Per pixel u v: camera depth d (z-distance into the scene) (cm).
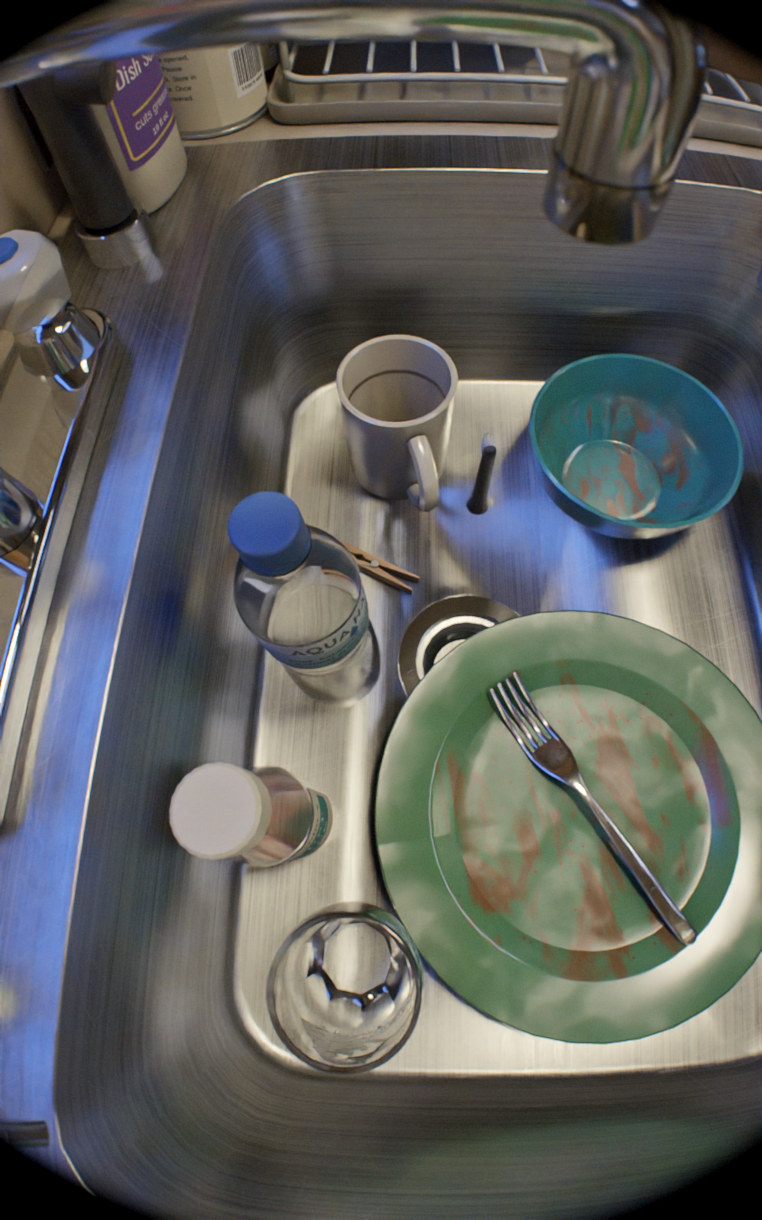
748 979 32.0
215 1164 20.8
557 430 44.7
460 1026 31.9
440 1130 25.3
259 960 33.7
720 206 34.5
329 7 6.7
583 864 34.7
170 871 26.6
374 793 37.3
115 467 25.9
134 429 26.7
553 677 38.8
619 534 39.0
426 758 36.4
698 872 34.0
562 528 44.2
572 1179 20.5
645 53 6.9
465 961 31.8
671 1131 23.6
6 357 29.7
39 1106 16.3
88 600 23.4
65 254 32.3
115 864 21.9
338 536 44.6
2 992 17.8
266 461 42.4
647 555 43.1
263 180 34.1
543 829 35.6
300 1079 30.1
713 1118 24.2
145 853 24.3
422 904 33.1
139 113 28.5
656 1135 23.4
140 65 27.0
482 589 42.5
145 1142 19.6
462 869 34.6
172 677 27.4
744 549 42.8
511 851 35.2
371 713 39.3
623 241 10.0
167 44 7.3
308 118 36.7
